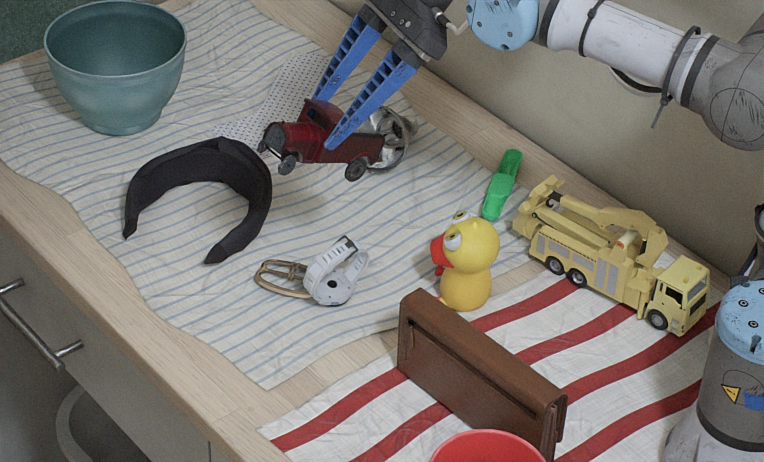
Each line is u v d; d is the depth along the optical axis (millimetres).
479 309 1629
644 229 1580
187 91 1912
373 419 1507
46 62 1949
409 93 1925
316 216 1738
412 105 1906
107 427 2299
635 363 1577
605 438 1498
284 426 1495
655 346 1596
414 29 1392
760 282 1363
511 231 1728
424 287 1653
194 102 1895
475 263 1567
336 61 1485
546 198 1676
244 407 1515
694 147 1653
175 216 1730
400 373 1555
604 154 1772
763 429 1362
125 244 1689
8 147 1812
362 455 1472
